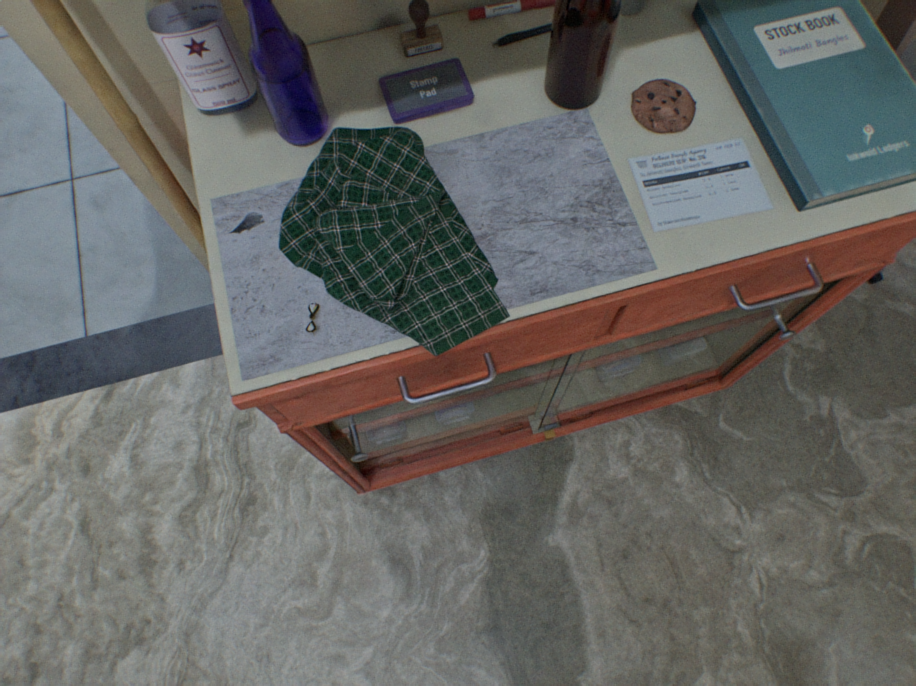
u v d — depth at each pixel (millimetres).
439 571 1461
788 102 782
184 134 938
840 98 783
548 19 862
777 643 1403
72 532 1498
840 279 1022
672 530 1487
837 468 1532
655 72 830
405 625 1423
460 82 809
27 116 1911
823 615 1421
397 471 1439
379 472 1438
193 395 1609
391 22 861
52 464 1553
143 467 1548
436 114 810
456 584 1451
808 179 744
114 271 1731
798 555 1465
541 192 767
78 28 690
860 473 1527
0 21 713
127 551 1482
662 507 1505
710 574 1453
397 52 845
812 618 1420
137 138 810
